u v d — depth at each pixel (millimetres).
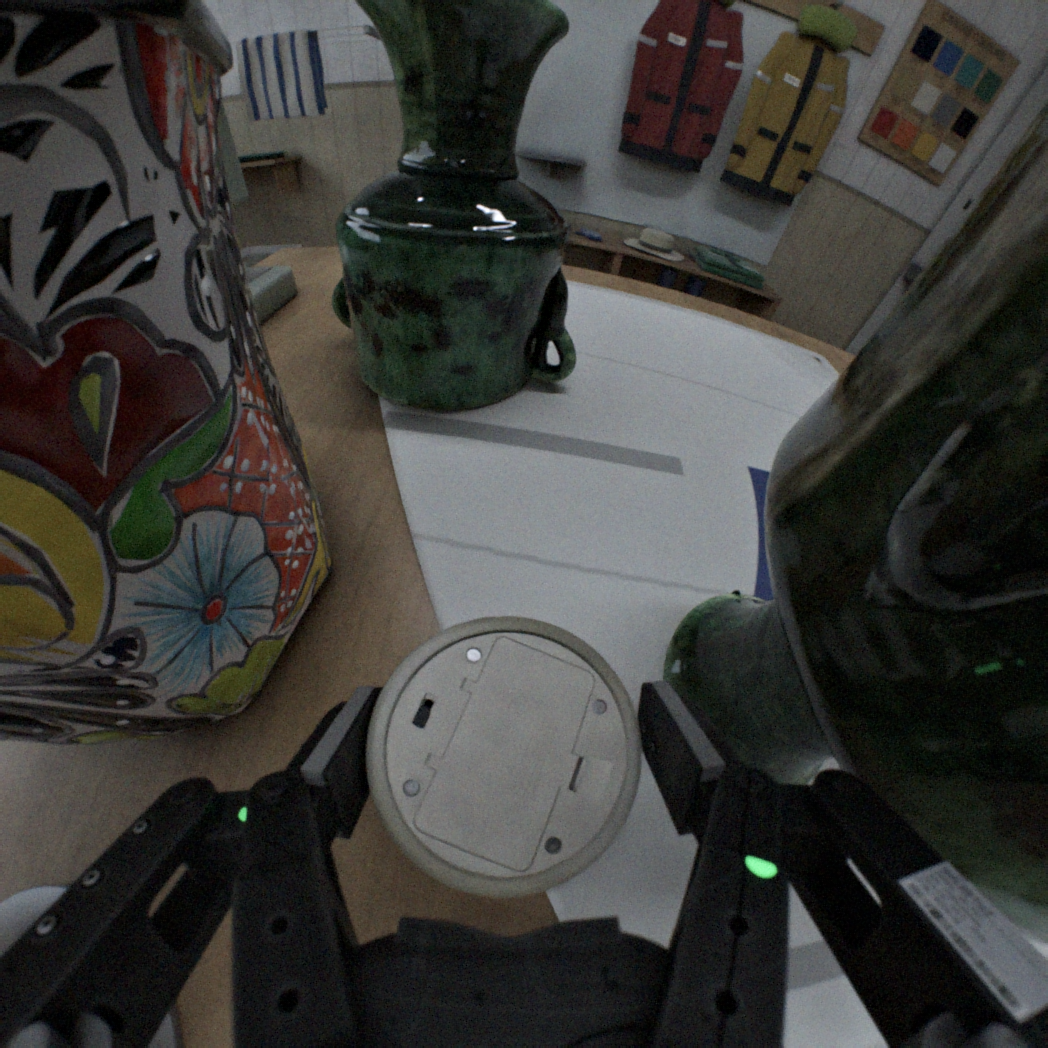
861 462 67
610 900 140
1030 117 651
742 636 177
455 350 276
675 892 143
